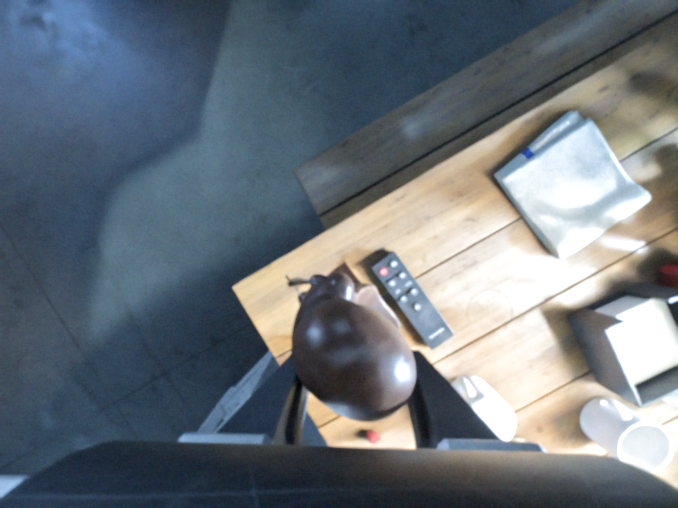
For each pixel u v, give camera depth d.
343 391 0.069
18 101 1.326
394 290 0.575
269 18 1.289
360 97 1.303
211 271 1.359
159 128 1.324
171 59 1.305
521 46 0.852
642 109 0.569
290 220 1.340
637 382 0.549
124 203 1.346
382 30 1.285
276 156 1.324
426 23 1.281
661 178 0.577
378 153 0.876
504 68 0.856
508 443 0.060
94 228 1.355
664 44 0.562
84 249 1.362
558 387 0.605
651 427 0.547
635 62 0.565
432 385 0.085
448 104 0.864
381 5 1.279
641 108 0.569
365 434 0.607
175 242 1.354
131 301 1.373
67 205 1.351
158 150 1.330
